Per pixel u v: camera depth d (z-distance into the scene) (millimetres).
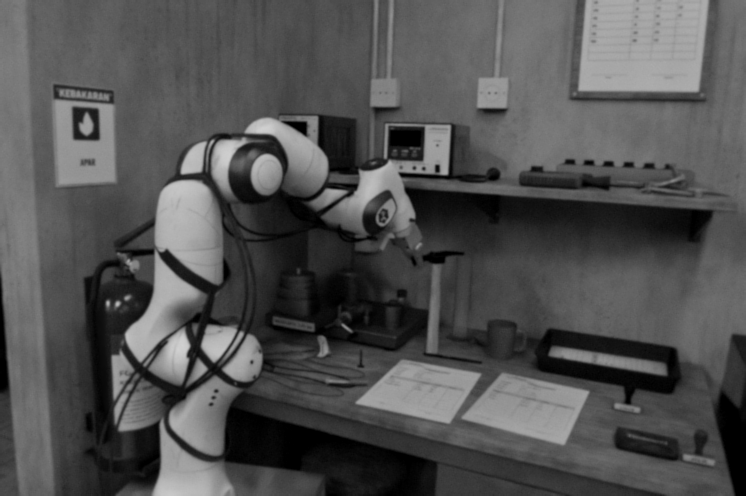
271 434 1970
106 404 1178
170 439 1005
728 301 1550
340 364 1507
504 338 1567
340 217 1337
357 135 1932
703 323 1583
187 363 971
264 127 1064
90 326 1132
